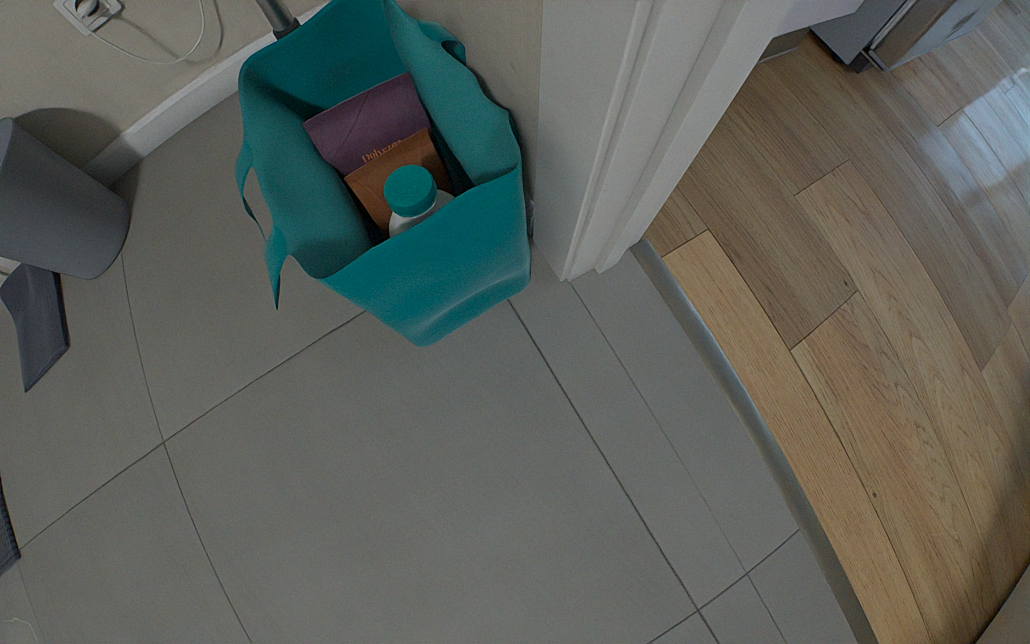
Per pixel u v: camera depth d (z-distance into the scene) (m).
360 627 0.429
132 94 0.495
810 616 0.421
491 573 0.448
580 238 0.396
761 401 0.493
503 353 0.511
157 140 0.593
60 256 0.446
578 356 0.509
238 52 0.566
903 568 0.427
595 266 0.528
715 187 0.564
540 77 0.253
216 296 0.531
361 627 0.429
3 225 0.329
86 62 0.394
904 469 0.463
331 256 0.331
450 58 0.338
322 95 0.445
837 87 0.624
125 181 0.590
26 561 0.418
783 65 0.632
